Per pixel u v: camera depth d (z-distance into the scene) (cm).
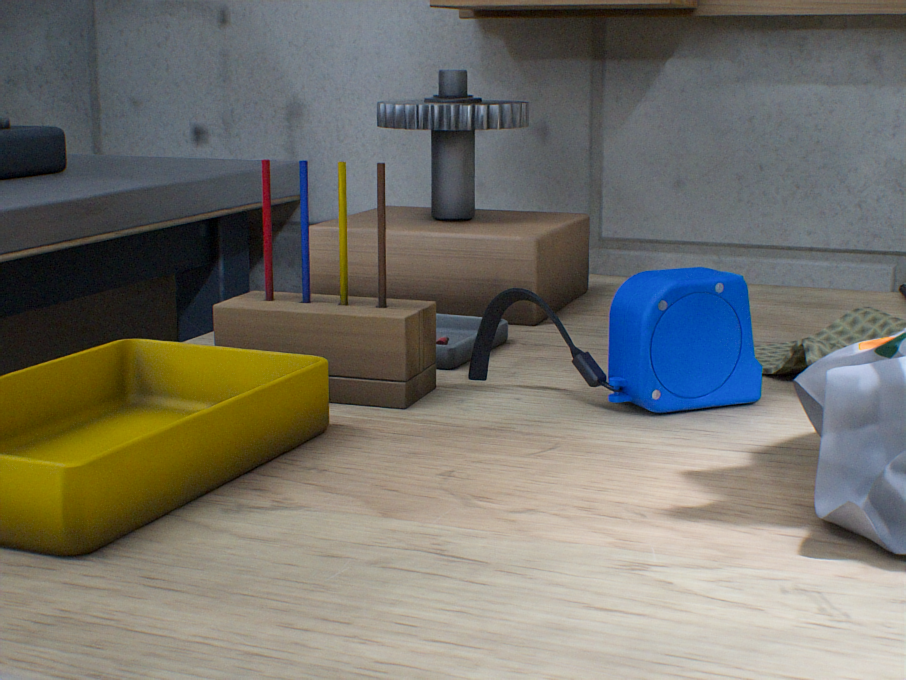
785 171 88.0
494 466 50.2
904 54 84.0
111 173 90.0
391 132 97.3
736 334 57.7
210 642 35.3
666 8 86.3
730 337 57.6
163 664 34.0
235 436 48.0
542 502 46.2
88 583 39.2
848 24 84.9
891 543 41.5
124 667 33.8
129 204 80.2
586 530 43.5
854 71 85.3
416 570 40.2
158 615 36.9
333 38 97.6
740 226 89.7
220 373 56.3
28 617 36.8
